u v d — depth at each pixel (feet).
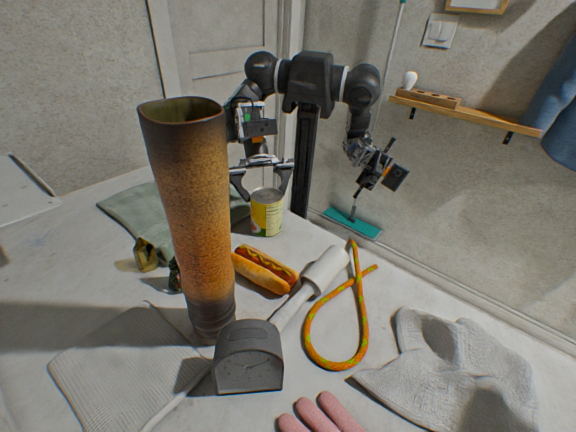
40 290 1.827
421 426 1.351
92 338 1.574
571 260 4.292
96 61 3.102
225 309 1.445
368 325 1.729
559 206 4.099
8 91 2.679
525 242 4.570
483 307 5.460
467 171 4.645
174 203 1.009
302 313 1.803
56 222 2.342
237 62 4.755
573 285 4.416
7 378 1.418
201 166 0.933
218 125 0.914
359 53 4.891
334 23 4.932
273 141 6.334
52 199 1.667
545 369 1.609
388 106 4.974
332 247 1.984
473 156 4.499
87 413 1.300
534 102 3.541
